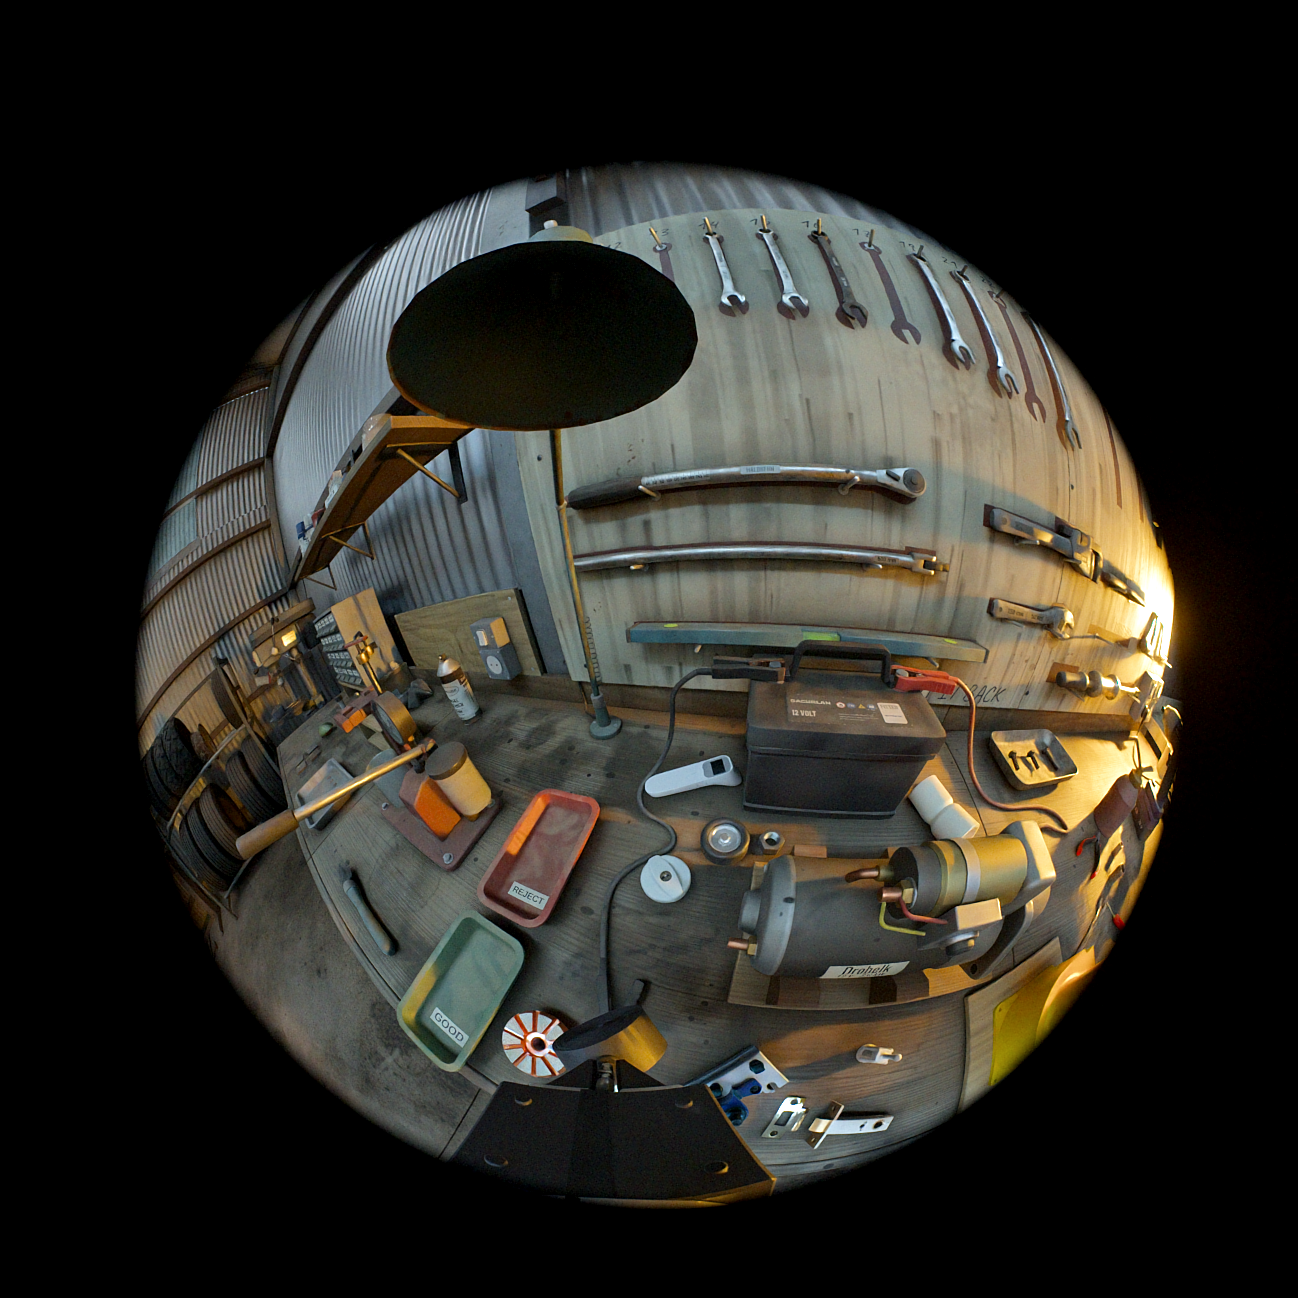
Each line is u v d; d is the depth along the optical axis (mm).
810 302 145
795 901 167
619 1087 51
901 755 259
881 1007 131
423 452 390
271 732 1402
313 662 1935
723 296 166
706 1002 191
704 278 157
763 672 360
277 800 1060
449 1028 135
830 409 242
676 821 398
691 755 507
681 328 71
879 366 175
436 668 846
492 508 614
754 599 427
